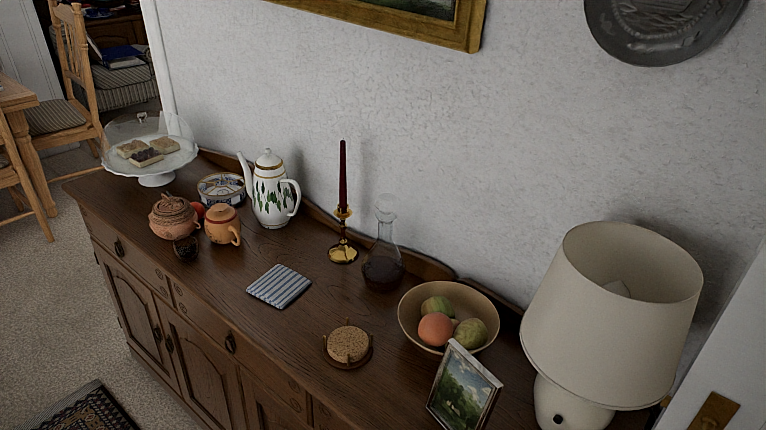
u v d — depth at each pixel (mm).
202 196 1575
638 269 899
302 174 1563
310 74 1349
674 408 841
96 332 2267
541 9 887
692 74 779
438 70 1079
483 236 1190
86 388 2017
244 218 1556
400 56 1129
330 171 1466
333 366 1102
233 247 1435
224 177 1682
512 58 959
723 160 800
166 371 1904
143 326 1831
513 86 982
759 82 729
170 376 1872
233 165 1758
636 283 918
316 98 1373
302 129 1469
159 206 1410
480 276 1250
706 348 761
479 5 924
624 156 899
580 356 771
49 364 2112
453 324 1131
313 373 1084
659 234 835
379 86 1207
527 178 1047
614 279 943
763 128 749
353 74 1246
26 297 2430
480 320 1095
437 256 1320
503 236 1151
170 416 1936
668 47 774
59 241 2798
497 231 1156
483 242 1197
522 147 1024
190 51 1689
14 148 2486
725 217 833
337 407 1019
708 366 772
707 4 727
